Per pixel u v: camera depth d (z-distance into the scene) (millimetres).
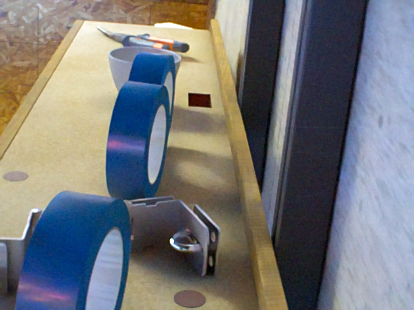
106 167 693
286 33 940
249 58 984
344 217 589
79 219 451
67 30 2712
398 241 455
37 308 432
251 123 1018
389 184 480
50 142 884
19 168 805
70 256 435
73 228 445
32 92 1058
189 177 822
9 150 850
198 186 801
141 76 809
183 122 994
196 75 1221
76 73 1171
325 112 587
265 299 558
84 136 913
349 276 562
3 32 2705
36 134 905
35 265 434
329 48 568
